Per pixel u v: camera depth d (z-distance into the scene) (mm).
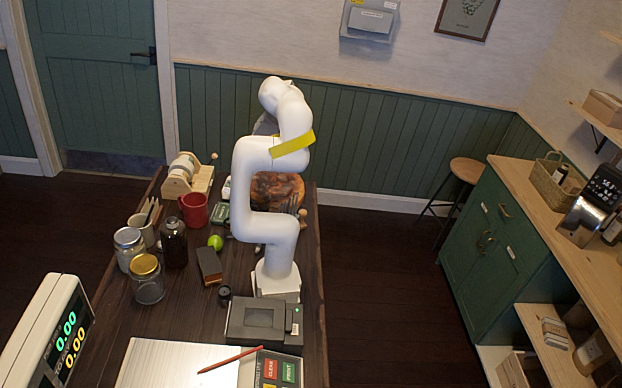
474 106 2396
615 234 1469
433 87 2323
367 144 2570
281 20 2042
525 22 2058
